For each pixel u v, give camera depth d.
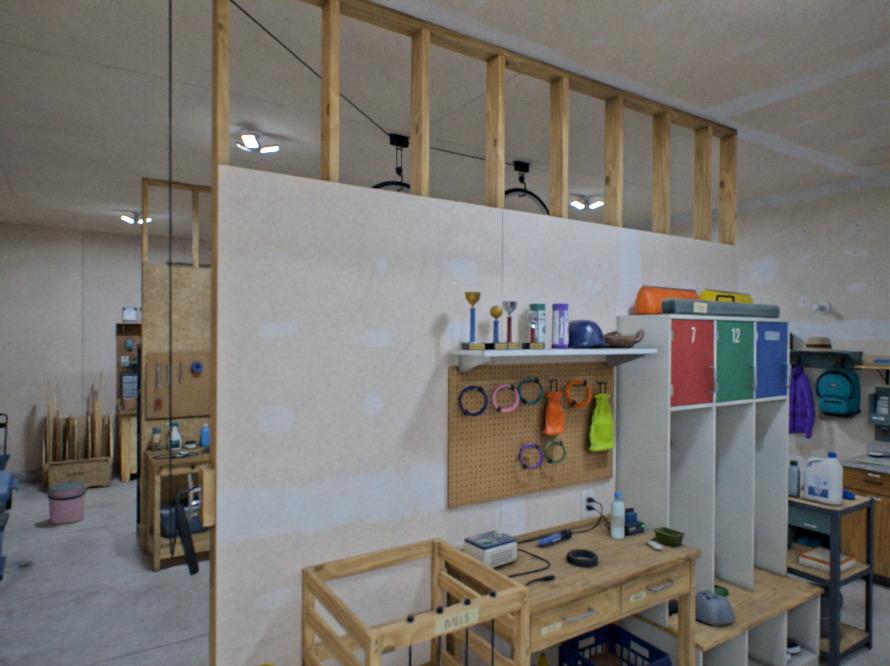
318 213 2.155
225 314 1.978
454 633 2.312
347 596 2.232
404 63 2.803
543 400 2.746
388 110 3.393
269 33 2.465
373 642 1.649
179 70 2.894
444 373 2.466
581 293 2.909
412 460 2.384
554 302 2.809
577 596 2.178
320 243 2.160
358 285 2.246
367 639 1.659
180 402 5.038
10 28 2.505
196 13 2.377
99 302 7.544
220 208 1.966
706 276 3.485
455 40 2.506
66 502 5.590
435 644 2.404
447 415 2.476
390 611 2.335
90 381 7.498
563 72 2.846
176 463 4.539
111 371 7.625
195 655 3.331
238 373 2.003
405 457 2.366
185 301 5.073
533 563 2.434
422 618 1.753
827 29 2.466
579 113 3.419
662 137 3.309
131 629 3.617
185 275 5.071
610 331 3.028
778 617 3.081
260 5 2.316
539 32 2.507
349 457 2.231
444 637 2.478
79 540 5.155
